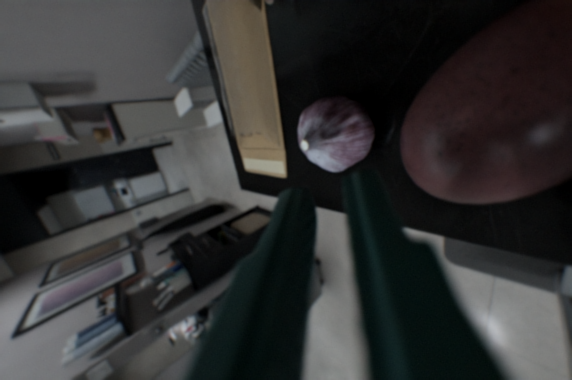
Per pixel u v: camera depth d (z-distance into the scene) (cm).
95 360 102.3
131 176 594.6
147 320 119.9
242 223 186.8
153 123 175.9
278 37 18.1
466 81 6.7
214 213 250.8
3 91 89.0
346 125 12.6
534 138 5.9
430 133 7.7
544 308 75.4
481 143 6.5
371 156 15.4
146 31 73.3
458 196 8.2
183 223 231.2
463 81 6.8
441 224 13.4
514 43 6.0
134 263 180.8
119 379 367.2
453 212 12.6
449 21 10.1
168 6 62.6
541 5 5.9
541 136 5.8
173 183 521.1
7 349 120.0
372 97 13.9
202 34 27.1
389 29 12.0
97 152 316.1
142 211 363.0
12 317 146.8
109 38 72.9
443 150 7.4
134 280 155.0
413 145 8.5
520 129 5.9
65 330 125.1
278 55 18.7
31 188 441.6
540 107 5.7
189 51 73.5
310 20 15.3
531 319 79.3
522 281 77.2
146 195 585.3
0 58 71.4
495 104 6.2
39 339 122.4
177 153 392.2
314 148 13.3
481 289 88.5
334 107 13.0
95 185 548.7
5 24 56.3
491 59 6.3
